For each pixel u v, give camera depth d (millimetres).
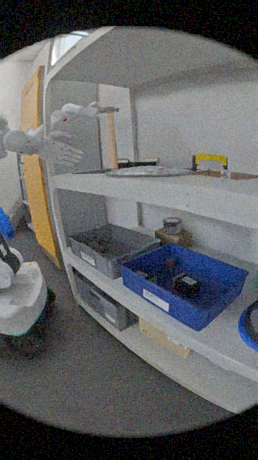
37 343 817
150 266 870
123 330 968
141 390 667
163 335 814
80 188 721
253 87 554
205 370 663
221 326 537
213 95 726
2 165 2855
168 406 559
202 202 368
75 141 1379
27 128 1348
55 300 1275
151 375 754
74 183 747
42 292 1013
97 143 1499
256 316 543
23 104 1344
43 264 1864
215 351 446
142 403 590
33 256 2030
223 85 656
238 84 598
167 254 918
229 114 721
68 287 1509
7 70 2046
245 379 553
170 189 417
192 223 1131
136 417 510
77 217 1601
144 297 699
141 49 507
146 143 1180
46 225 1535
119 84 964
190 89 796
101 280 841
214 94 719
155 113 1034
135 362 843
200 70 663
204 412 487
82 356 881
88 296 1097
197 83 747
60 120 988
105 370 794
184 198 398
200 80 725
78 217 1607
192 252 826
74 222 1597
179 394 620
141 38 411
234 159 807
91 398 617
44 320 1143
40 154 577
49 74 668
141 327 929
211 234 1053
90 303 1119
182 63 629
